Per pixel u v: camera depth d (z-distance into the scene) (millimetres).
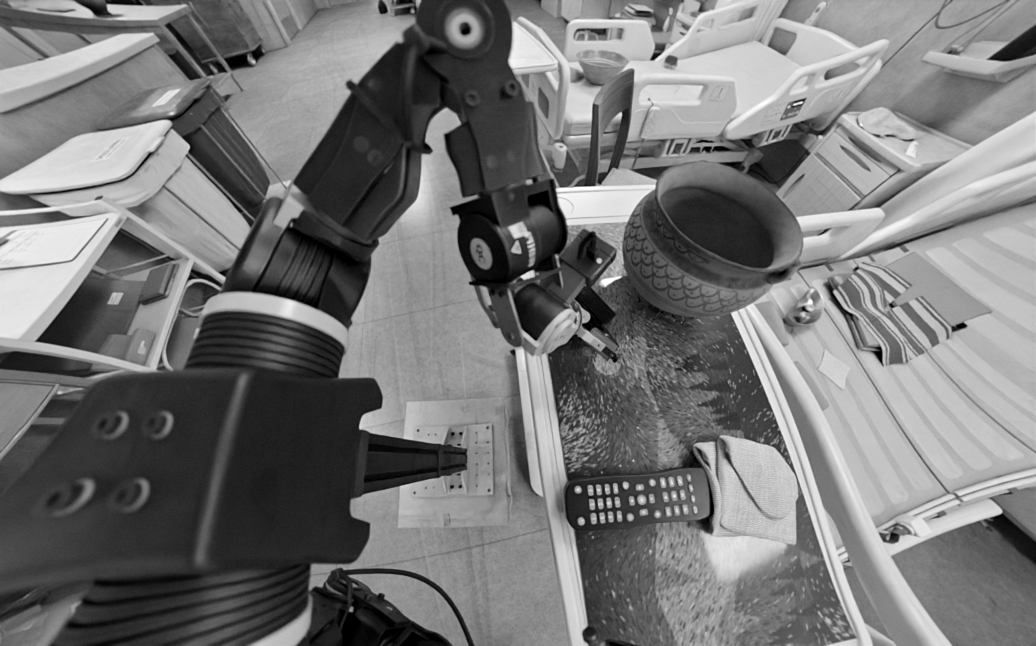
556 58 1088
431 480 759
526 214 204
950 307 759
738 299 307
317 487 158
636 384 421
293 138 2447
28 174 822
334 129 159
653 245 329
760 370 430
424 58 146
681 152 1528
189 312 1317
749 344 452
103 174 825
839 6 1357
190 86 1178
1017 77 1003
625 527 316
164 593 94
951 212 851
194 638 93
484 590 1003
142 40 1282
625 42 1642
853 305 810
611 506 325
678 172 347
